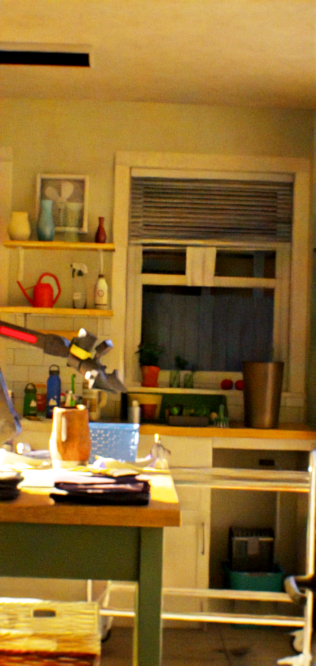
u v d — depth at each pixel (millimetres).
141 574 3216
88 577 3222
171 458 6272
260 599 5784
